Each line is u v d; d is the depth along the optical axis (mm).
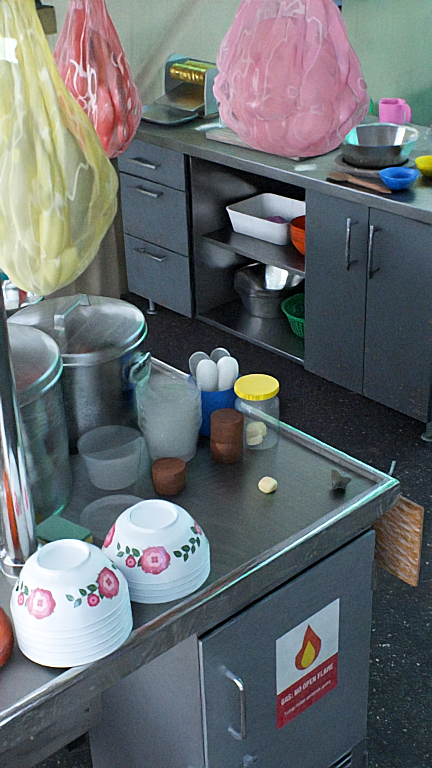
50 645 1379
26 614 1382
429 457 3286
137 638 1437
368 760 2244
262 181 4001
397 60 5068
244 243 3789
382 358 3311
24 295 2398
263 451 1866
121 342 1854
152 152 3834
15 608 1402
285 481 1779
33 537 1544
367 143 3396
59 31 3777
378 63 4982
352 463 1804
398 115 3624
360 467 1792
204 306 4016
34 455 1620
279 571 1606
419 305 3119
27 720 1337
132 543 1502
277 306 3907
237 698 1665
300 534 1630
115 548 1520
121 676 1434
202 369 1862
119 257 4351
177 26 4176
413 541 1816
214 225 3908
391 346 3263
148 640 1448
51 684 1364
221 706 1642
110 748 1946
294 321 3881
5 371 1407
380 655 2522
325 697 1852
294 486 1765
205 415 1894
